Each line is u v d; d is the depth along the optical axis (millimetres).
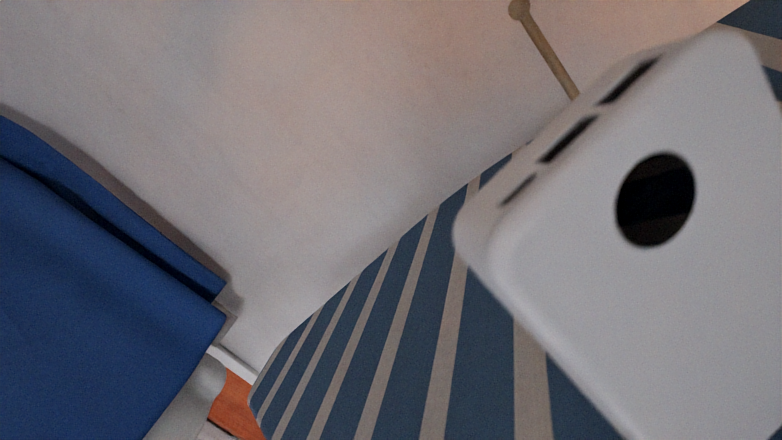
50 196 560
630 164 60
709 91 61
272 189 562
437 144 448
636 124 59
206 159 560
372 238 570
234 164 551
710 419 80
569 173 59
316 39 410
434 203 501
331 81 435
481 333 187
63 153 636
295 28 409
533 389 142
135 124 554
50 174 593
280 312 761
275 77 450
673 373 74
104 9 454
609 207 61
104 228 646
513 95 392
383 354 237
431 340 212
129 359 542
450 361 187
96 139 595
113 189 660
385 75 414
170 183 612
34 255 518
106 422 492
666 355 72
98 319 536
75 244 561
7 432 426
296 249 630
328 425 221
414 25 377
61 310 510
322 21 397
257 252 662
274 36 420
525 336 165
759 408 83
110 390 511
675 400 76
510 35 360
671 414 77
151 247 640
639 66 70
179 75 483
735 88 62
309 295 700
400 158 473
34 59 529
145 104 526
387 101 432
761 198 68
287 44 422
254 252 665
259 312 782
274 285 710
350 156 491
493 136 425
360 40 399
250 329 835
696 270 69
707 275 70
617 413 75
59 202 565
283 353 369
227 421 1803
